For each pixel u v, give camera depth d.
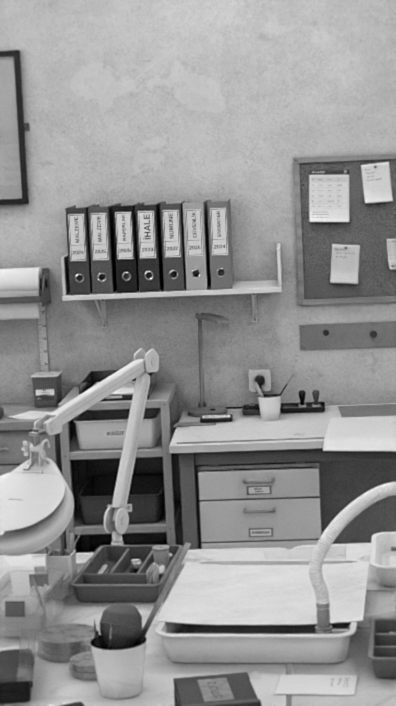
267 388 5.817
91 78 5.734
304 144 5.722
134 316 5.852
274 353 5.840
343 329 5.806
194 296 5.827
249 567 3.451
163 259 5.515
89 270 5.542
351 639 3.114
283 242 5.778
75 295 5.551
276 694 2.824
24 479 3.449
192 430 5.461
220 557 3.776
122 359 5.878
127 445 3.888
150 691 2.870
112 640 2.839
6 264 5.852
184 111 5.731
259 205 5.764
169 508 5.524
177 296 5.831
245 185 5.757
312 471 5.223
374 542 3.634
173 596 3.233
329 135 5.712
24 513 3.345
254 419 5.620
